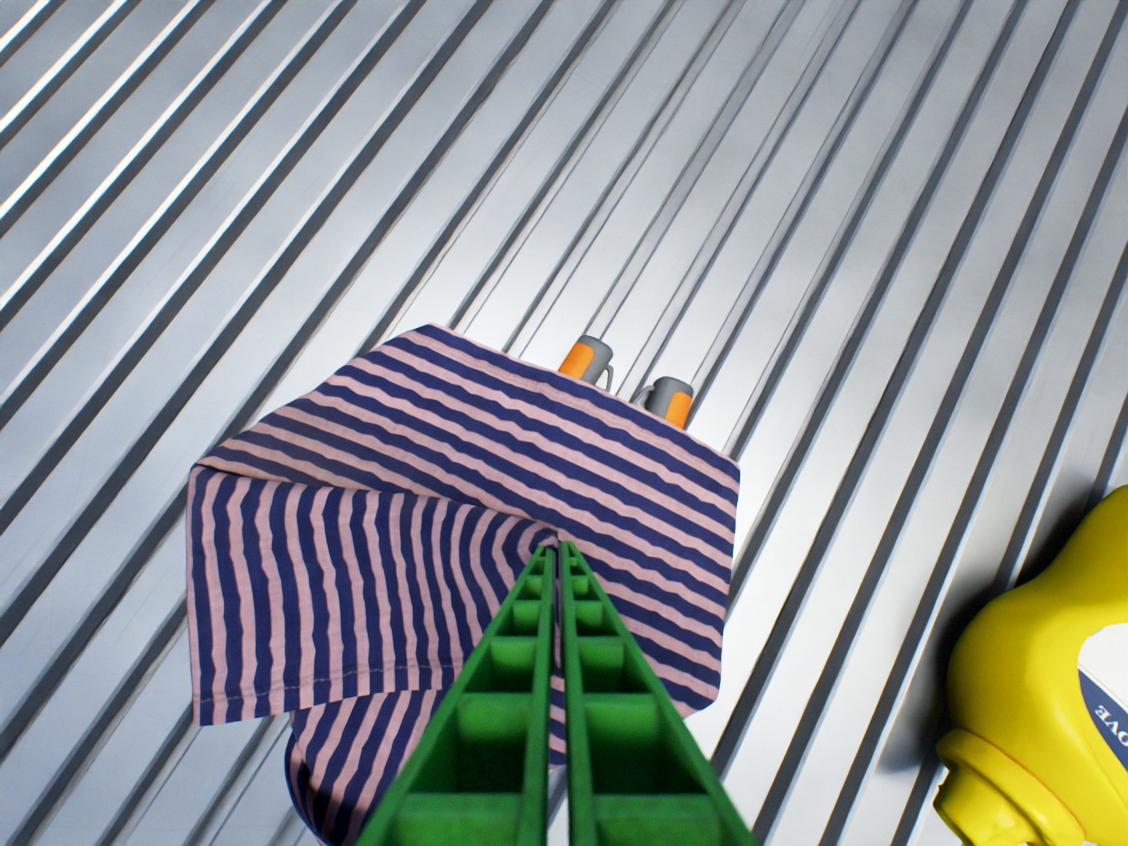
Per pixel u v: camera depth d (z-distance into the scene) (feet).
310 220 0.679
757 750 0.606
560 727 0.530
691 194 0.720
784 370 0.690
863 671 0.631
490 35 0.736
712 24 0.773
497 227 0.688
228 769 0.559
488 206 0.692
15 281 0.626
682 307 0.733
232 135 0.690
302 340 0.669
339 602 0.577
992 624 0.572
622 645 0.235
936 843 0.605
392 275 0.666
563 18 0.750
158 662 0.606
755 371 0.684
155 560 0.588
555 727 0.529
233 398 0.624
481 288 0.706
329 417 0.605
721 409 0.672
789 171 0.738
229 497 0.546
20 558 0.577
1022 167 0.772
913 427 0.689
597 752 0.182
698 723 0.606
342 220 0.672
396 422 0.625
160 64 0.688
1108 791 0.452
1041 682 0.502
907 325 0.713
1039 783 0.486
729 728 0.637
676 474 0.581
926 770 0.634
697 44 0.761
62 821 0.540
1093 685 0.491
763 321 0.697
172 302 0.649
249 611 0.553
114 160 0.661
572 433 0.566
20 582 0.573
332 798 0.523
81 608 0.574
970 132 0.775
